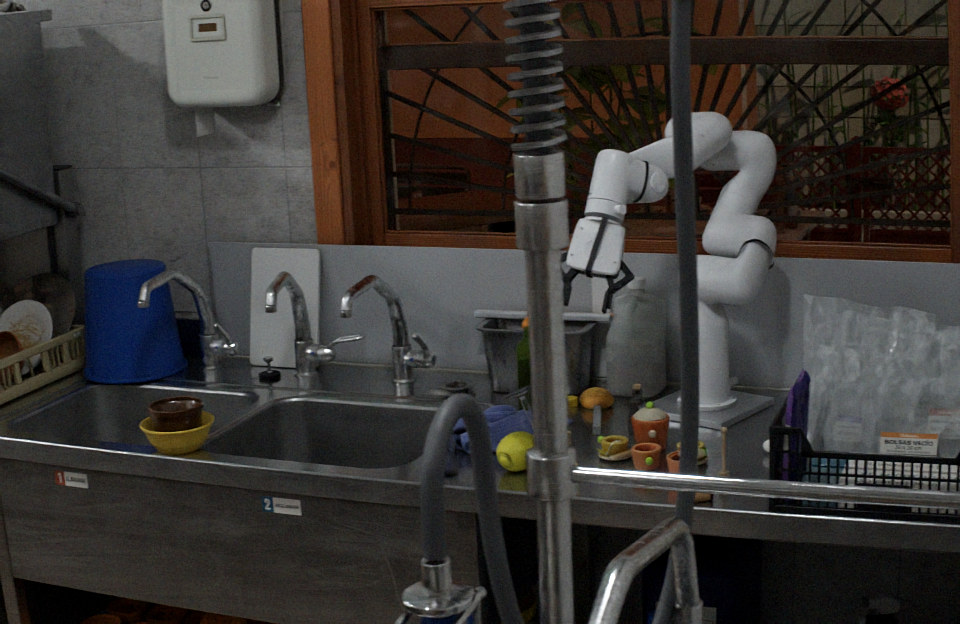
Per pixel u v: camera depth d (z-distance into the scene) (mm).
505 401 3242
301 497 2891
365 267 3537
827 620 3320
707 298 3002
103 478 3082
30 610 3690
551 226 916
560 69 902
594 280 3316
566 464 952
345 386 3424
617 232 2780
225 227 3711
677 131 1247
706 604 3068
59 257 3816
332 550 2891
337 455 3372
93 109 3791
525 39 889
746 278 2943
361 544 2861
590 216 2789
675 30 1230
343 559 2886
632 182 2814
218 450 3137
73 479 3116
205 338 3612
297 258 3585
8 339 3569
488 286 3423
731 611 3064
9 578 3264
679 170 1256
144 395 3554
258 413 3291
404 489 2774
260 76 3442
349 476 2816
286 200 3624
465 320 3466
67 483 3126
